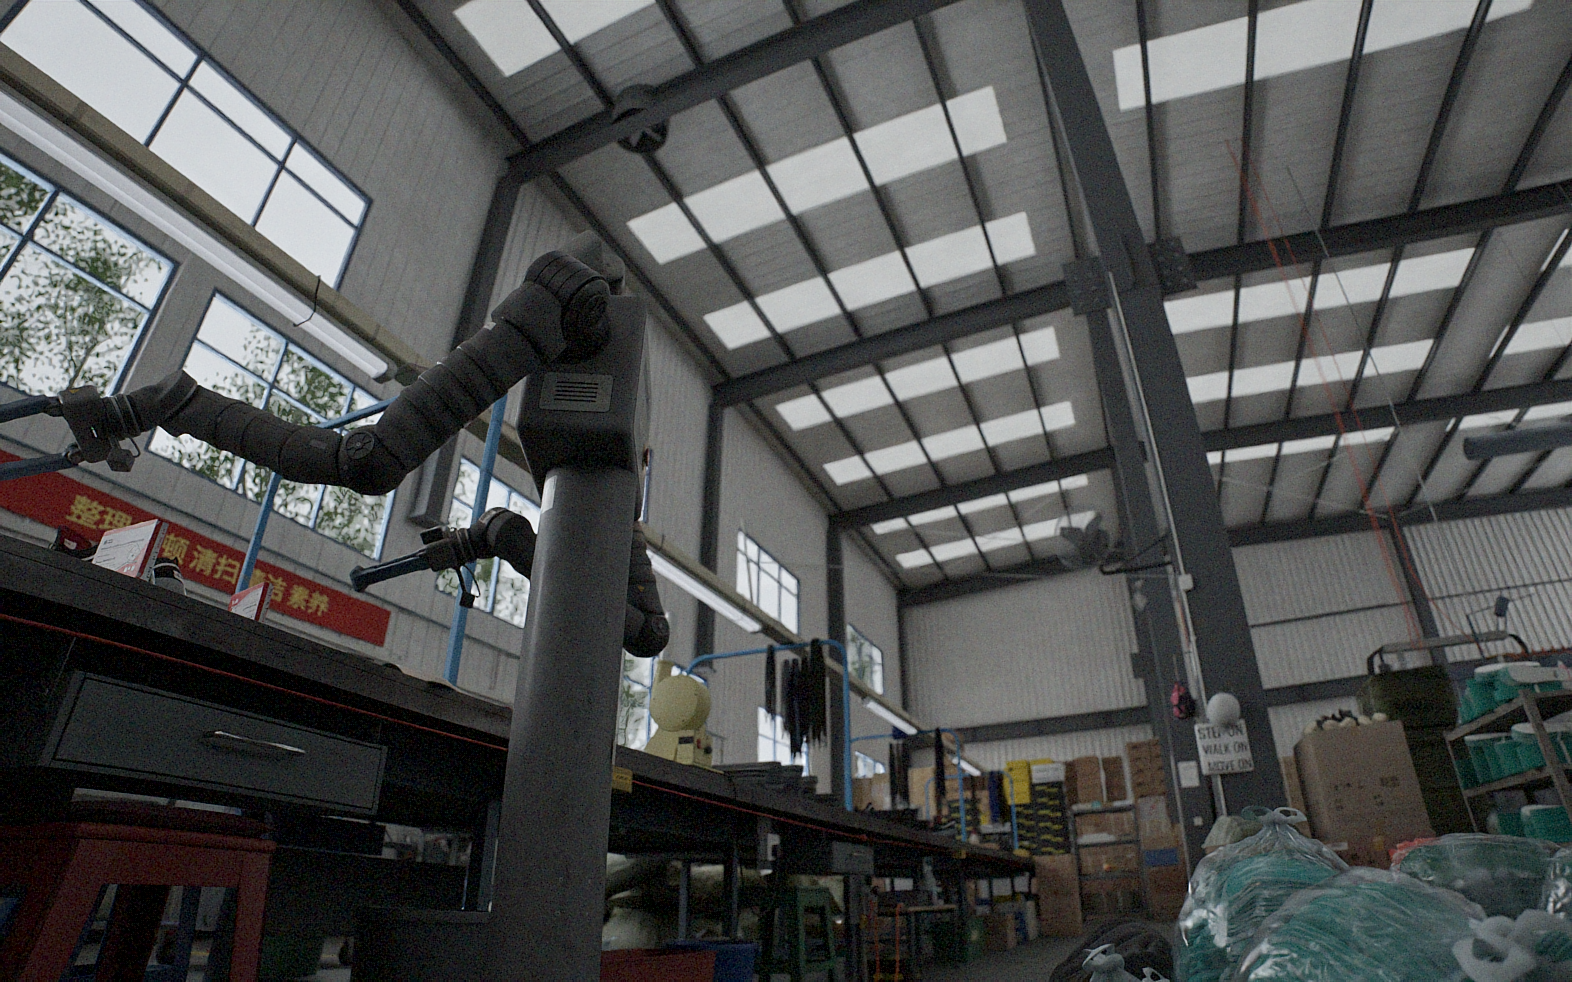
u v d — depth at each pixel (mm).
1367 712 6129
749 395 14893
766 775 2576
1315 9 8833
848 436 17348
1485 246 11746
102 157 1442
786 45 9139
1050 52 7150
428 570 8107
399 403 1057
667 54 9481
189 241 1622
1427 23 8864
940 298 13778
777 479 17704
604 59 9466
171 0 6266
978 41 9535
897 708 5906
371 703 1491
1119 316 5702
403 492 7972
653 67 9624
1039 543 22976
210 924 2043
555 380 1222
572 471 1253
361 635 7121
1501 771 3615
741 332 14320
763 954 2963
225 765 1037
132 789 1045
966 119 10613
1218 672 4470
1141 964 1487
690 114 10282
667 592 12544
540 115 10089
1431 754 5422
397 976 1278
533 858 995
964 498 18968
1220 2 8849
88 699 897
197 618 1033
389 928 1308
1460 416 15322
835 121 10524
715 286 13211
